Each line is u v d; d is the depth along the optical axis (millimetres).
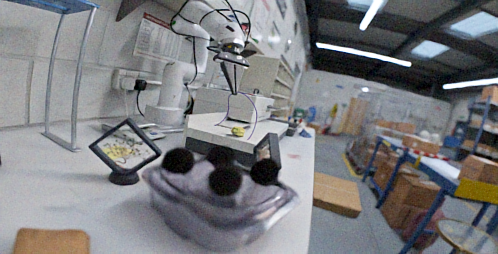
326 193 2148
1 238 123
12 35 327
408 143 2121
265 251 235
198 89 825
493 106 2513
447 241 740
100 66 644
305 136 1178
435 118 7800
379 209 2089
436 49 6295
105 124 559
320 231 1565
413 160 1685
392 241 1464
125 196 290
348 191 2289
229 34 580
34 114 464
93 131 556
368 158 3248
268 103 977
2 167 238
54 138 420
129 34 703
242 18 1579
